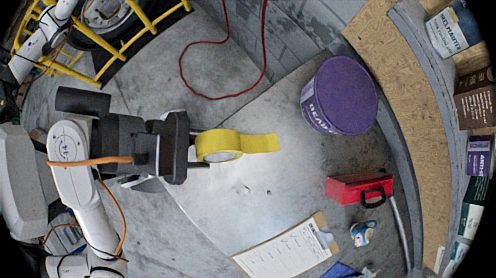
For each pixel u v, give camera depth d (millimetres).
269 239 480
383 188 368
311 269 469
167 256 1318
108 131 180
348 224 482
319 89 373
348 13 361
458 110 101
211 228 485
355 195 379
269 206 490
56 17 172
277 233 483
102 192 1361
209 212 489
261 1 687
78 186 134
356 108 370
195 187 495
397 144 446
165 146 172
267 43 980
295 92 513
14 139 103
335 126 366
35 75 1491
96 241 159
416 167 381
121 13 1099
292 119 508
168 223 1349
